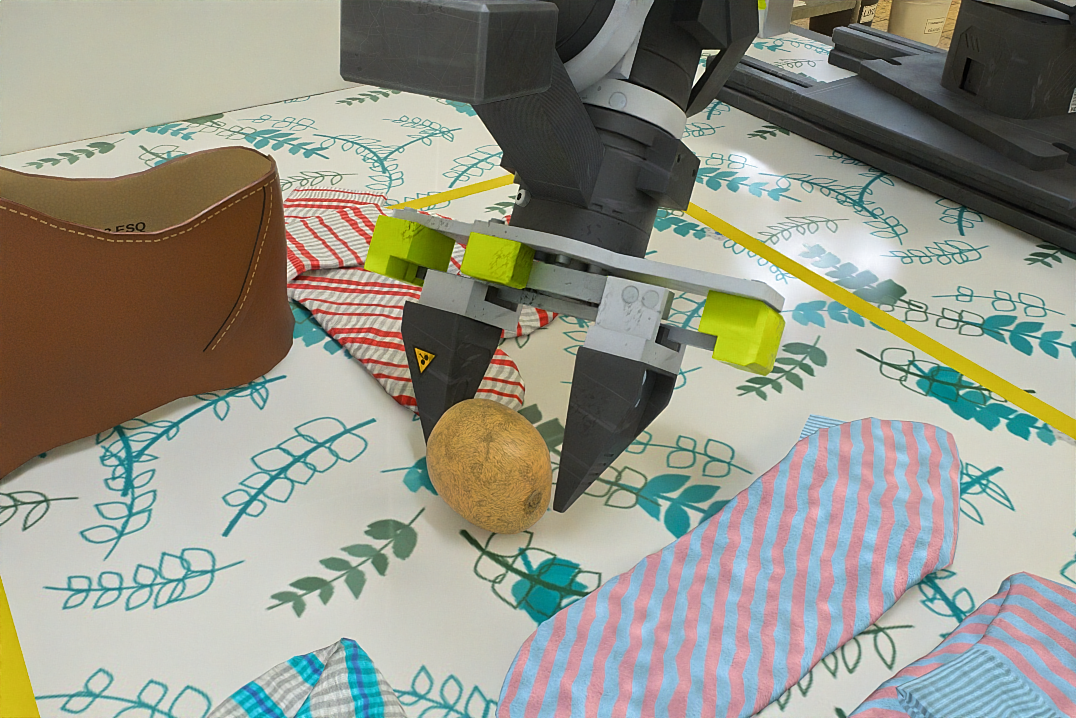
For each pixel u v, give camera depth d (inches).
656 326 12.93
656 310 12.90
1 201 13.54
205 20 26.22
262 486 14.71
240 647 12.23
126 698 11.60
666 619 12.35
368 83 9.42
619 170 13.41
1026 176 21.15
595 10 12.17
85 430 15.15
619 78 12.95
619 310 13.15
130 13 25.07
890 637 12.48
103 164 24.62
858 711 11.30
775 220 22.42
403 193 23.41
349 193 22.92
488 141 26.20
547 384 16.98
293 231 20.91
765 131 27.03
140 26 25.36
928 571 12.84
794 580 12.89
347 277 19.66
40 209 15.69
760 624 12.29
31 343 14.13
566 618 12.34
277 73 28.07
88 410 15.08
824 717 11.49
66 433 15.01
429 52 8.98
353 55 9.35
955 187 23.09
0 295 13.73
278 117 27.50
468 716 11.44
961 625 12.48
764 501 13.86
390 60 9.19
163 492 14.58
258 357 16.78
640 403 13.48
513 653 12.20
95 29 24.79
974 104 23.87
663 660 11.75
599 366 12.85
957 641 12.12
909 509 13.52
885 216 22.65
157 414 16.15
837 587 12.76
